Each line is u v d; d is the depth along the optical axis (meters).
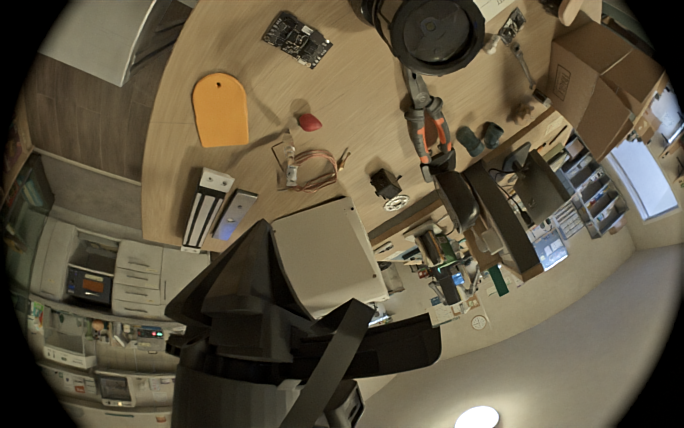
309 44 0.150
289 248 0.369
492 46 0.166
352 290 0.308
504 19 0.137
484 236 0.495
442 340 3.178
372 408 1.999
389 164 0.361
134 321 0.776
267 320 0.053
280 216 0.404
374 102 0.240
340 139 0.281
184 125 0.178
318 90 0.206
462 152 0.389
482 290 2.994
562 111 0.239
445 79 0.225
